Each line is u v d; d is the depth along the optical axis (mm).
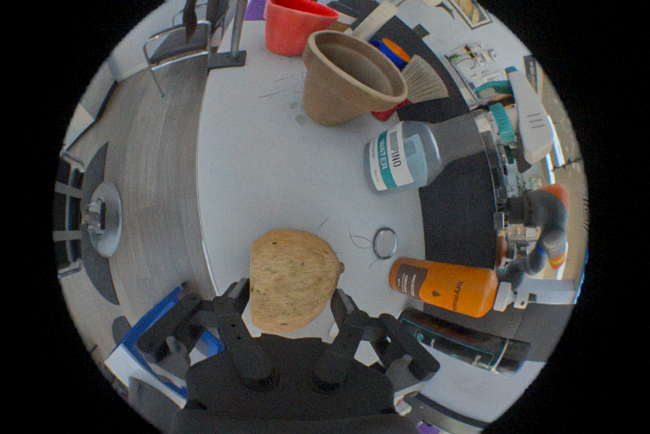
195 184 802
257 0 125
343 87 101
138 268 587
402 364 51
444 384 186
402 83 123
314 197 184
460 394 121
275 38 130
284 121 172
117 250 499
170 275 702
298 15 86
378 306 218
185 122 745
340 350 55
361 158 213
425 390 236
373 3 131
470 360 89
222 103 141
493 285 93
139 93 472
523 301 53
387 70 130
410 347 59
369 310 211
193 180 796
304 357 54
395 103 114
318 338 70
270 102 165
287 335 163
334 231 192
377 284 217
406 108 238
